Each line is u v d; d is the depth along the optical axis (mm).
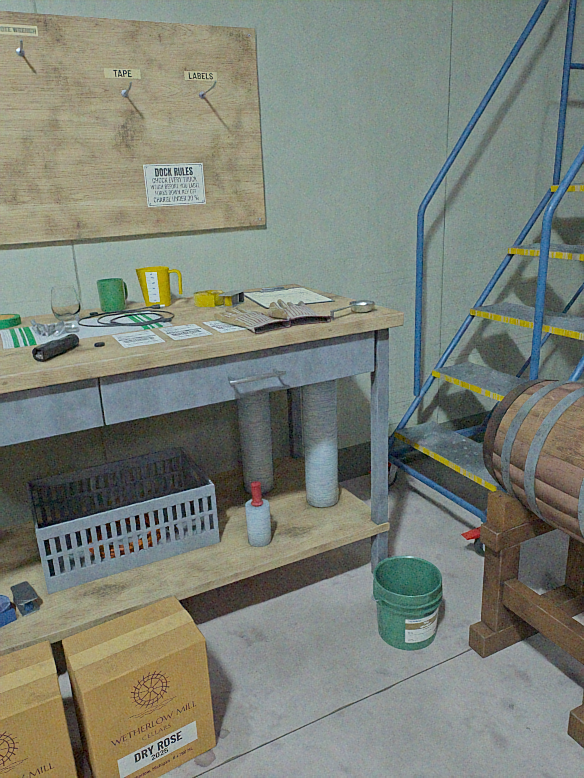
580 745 1426
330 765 1408
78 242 1971
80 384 1407
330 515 2021
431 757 1416
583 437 1379
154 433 2259
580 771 1369
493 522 1610
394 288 2567
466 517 2388
